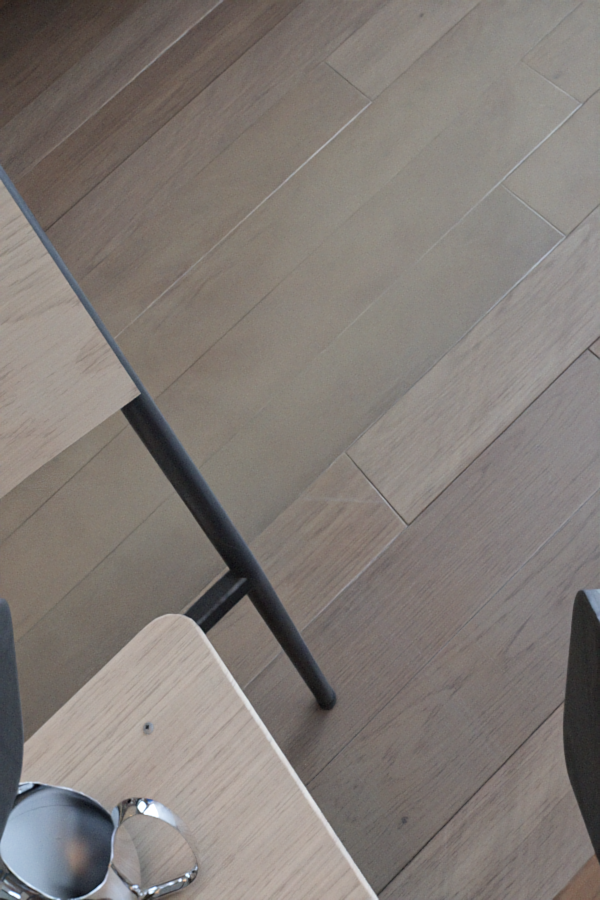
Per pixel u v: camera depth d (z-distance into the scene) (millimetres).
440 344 1367
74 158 1744
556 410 1275
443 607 1205
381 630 1215
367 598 1238
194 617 772
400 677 1183
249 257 1532
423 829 1103
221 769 702
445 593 1212
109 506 1407
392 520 1274
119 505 1403
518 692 1137
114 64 1823
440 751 1134
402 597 1226
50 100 1831
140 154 1701
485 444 1283
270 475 1354
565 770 1087
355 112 1600
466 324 1369
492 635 1174
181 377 1469
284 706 1209
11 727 124
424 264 1433
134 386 635
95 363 615
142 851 693
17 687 127
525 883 1051
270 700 1217
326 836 662
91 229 1657
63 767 737
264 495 1343
